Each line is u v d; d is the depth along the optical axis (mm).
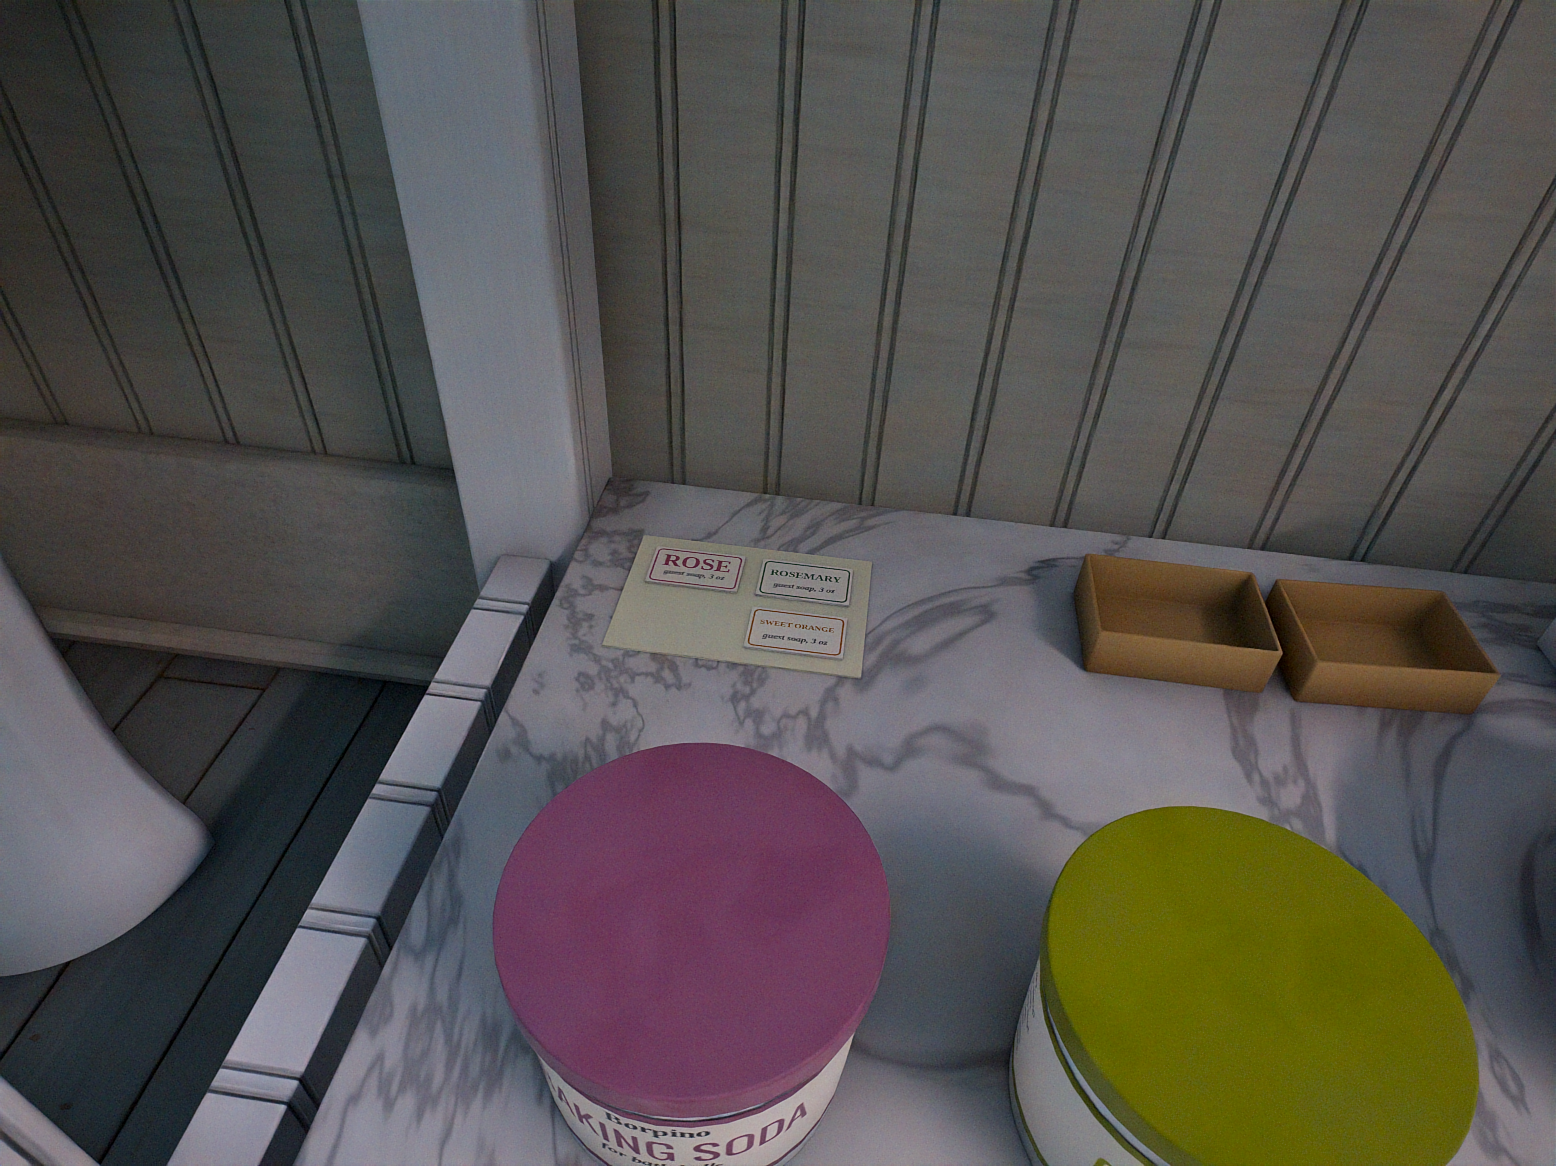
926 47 483
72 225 605
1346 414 579
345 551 727
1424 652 518
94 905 601
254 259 604
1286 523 632
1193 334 559
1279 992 275
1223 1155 243
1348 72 467
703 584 531
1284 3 453
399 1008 354
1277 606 513
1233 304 546
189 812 651
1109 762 455
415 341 627
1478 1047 362
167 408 688
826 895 291
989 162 514
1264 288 538
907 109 502
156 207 590
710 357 608
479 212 446
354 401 664
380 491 687
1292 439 594
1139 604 536
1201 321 554
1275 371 567
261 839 678
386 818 439
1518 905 408
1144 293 548
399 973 364
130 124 559
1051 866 411
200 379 668
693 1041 258
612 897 288
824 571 544
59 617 807
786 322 586
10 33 535
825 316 581
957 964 377
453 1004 356
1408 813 441
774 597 527
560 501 548
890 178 525
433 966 367
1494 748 472
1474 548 626
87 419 703
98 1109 545
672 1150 279
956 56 484
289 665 795
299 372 654
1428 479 599
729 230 555
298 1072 356
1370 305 536
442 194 443
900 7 474
